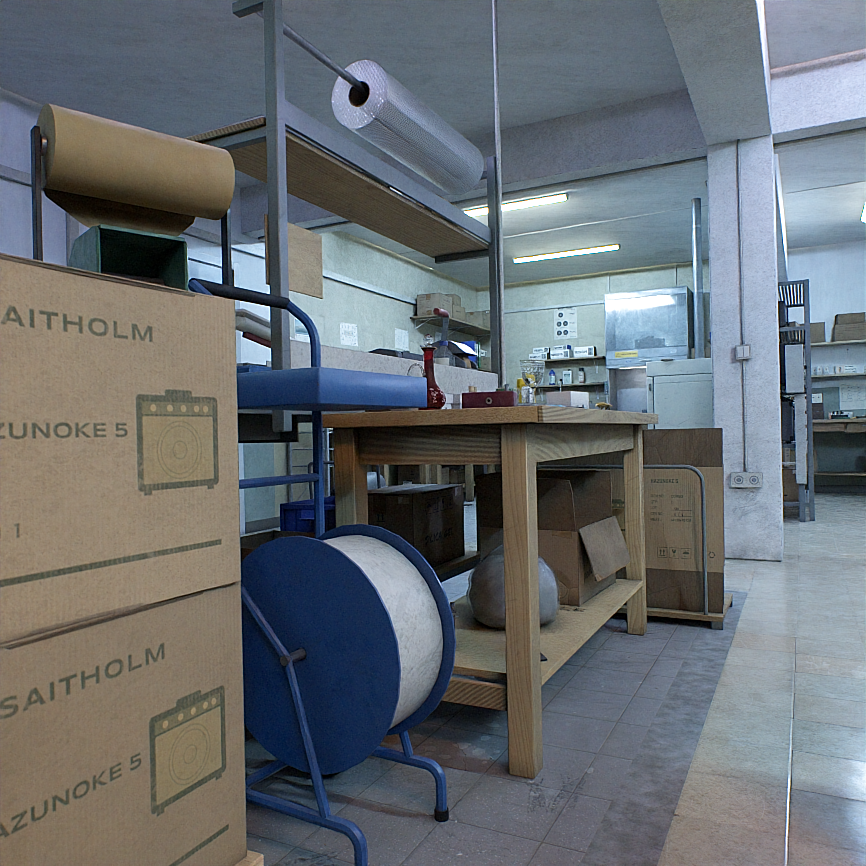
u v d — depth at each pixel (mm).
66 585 810
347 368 2002
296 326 6312
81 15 3352
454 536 2828
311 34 3555
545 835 1350
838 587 3345
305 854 1307
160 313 931
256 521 5803
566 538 2285
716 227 4141
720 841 1318
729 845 1305
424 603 1340
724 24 2906
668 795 1487
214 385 1006
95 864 829
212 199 1585
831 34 3663
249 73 3922
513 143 4690
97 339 850
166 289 940
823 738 1740
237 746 1042
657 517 2883
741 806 1438
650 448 2936
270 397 1234
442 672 1368
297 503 3012
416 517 2542
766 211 4024
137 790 883
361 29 3521
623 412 2179
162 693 922
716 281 4143
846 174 5724
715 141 4095
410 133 2527
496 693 1625
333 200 2346
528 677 1570
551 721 1879
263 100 4240
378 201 2367
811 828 1354
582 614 2169
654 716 1897
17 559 761
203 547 984
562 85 4139
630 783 1541
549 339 9379
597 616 2142
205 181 1555
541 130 4605
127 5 3283
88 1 3247
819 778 1544
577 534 2266
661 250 8035
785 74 3978
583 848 1306
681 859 1266
